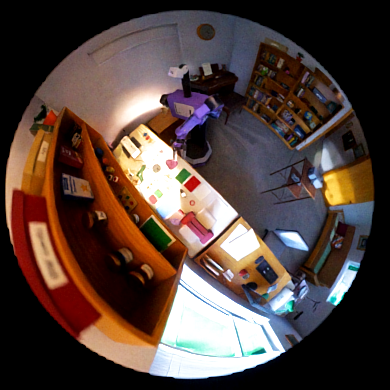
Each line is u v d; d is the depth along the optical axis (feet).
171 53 1.976
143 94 3.422
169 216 3.199
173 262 1.489
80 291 0.190
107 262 0.746
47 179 0.319
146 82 2.925
